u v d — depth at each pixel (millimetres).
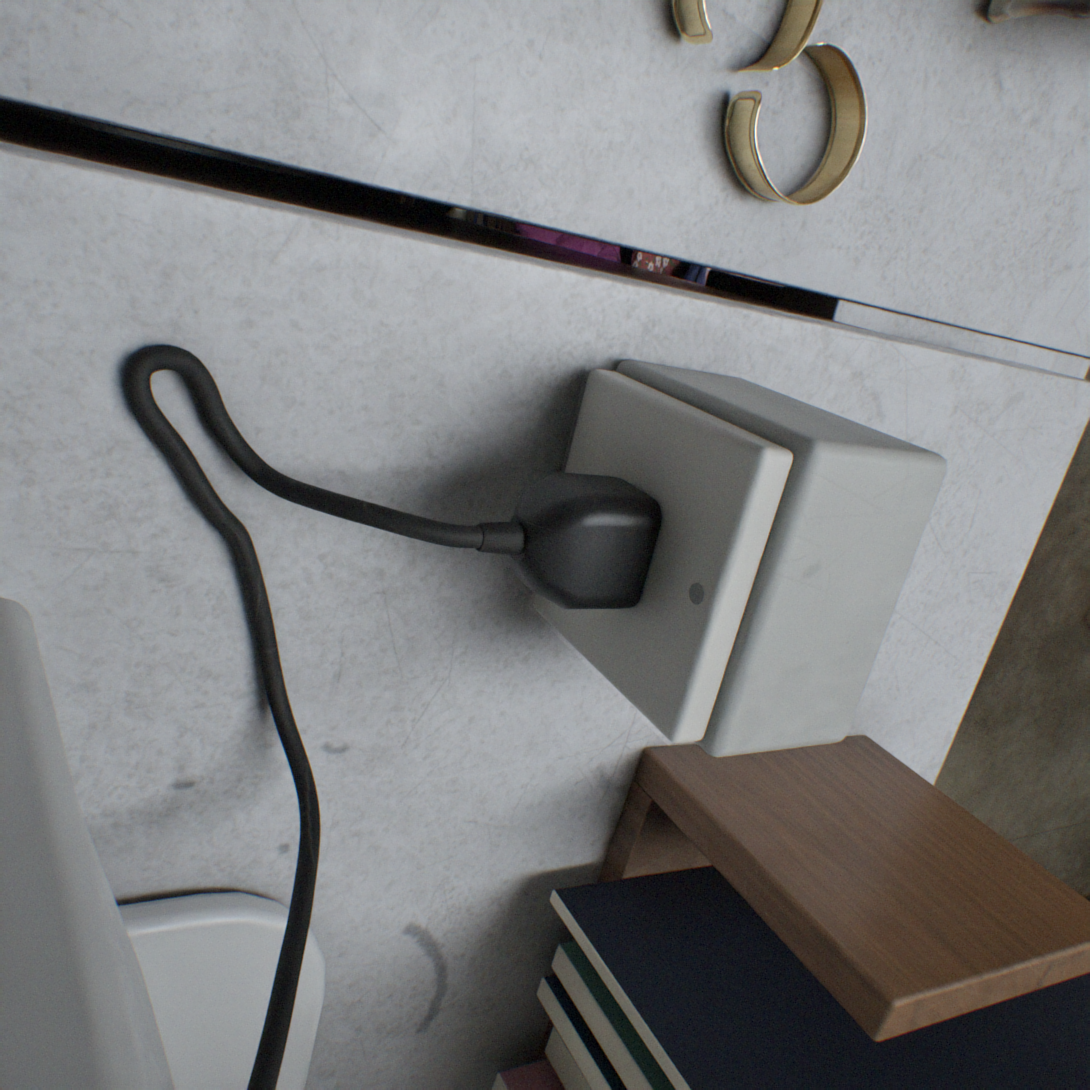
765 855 321
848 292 424
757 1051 308
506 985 390
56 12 249
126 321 223
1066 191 468
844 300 427
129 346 225
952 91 408
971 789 2466
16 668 122
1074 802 2810
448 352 266
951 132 416
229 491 251
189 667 266
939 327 463
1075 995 385
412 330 258
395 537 281
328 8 280
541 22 311
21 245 207
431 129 308
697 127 355
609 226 353
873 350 347
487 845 352
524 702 333
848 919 299
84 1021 77
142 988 109
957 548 423
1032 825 2732
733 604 234
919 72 395
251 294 234
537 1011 407
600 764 365
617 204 351
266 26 274
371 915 337
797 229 397
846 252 415
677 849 387
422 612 297
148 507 242
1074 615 2366
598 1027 346
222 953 291
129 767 269
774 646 242
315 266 239
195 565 255
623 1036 337
